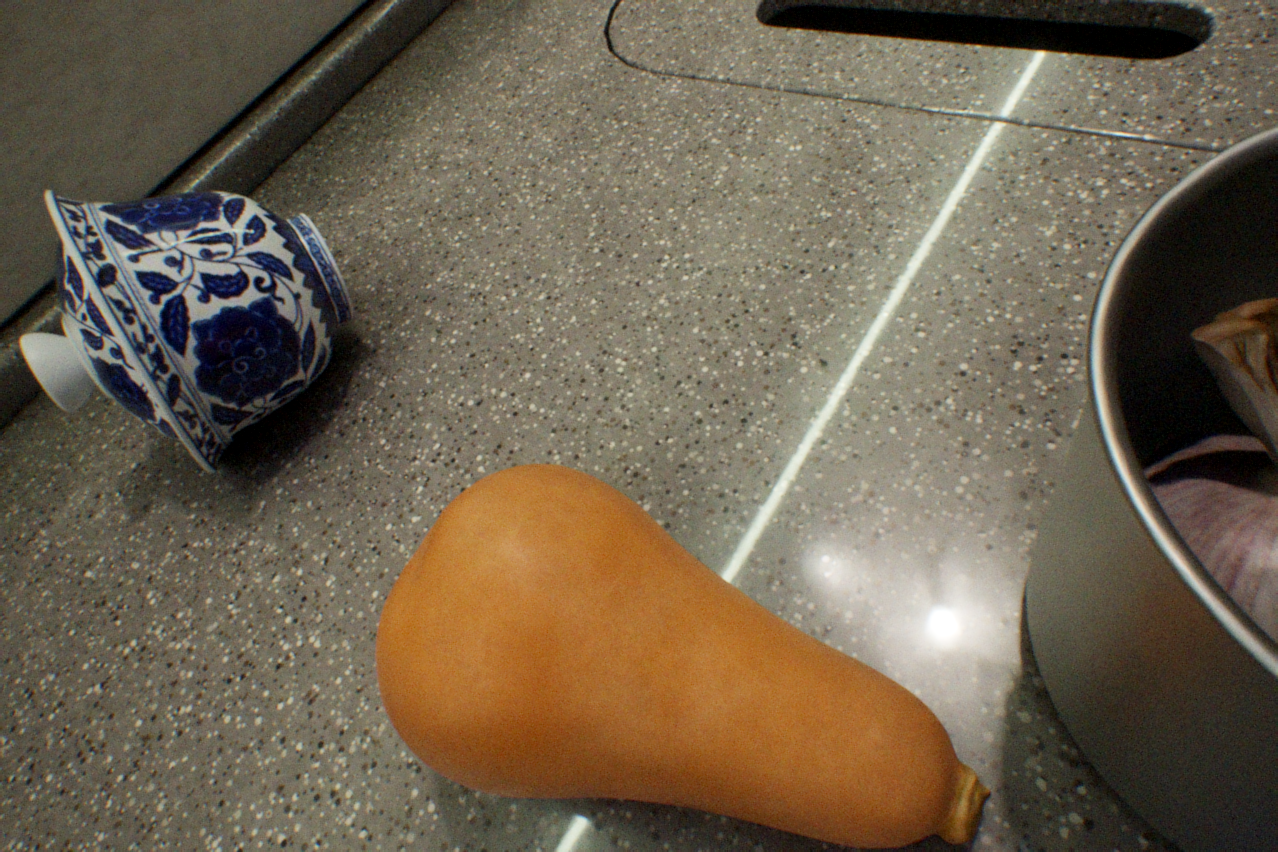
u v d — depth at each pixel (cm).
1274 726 8.0
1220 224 11.1
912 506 18.5
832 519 18.9
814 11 50.6
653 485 21.0
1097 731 12.8
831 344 21.8
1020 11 28.7
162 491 27.0
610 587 13.5
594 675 12.9
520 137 32.8
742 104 29.4
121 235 21.3
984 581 17.0
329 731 19.8
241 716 20.8
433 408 25.2
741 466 20.5
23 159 30.8
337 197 34.5
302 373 24.8
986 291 21.3
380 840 17.8
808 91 28.7
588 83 33.5
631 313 24.9
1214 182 10.2
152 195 35.6
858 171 25.4
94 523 27.1
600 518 14.5
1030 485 17.9
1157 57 48.1
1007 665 16.0
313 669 21.0
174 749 20.9
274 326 23.1
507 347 25.8
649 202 27.8
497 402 24.5
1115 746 12.3
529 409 23.9
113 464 28.6
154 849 19.4
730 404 21.7
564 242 28.0
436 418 24.9
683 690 13.1
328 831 18.3
